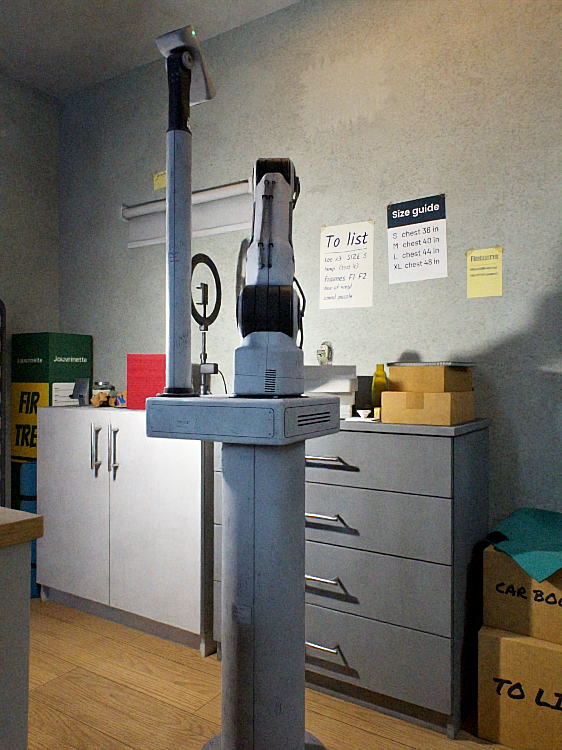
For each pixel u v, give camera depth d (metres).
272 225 1.257
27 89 2.798
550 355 1.707
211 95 1.249
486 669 1.482
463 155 1.846
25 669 0.730
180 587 1.945
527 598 1.471
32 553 2.410
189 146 1.204
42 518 0.737
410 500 1.524
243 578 1.110
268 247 1.213
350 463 1.619
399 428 1.528
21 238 2.772
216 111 2.392
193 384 2.456
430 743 1.469
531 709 1.427
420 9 1.923
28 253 2.803
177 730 1.520
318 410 1.160
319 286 2.127
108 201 2.746
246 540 1.108
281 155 2.219
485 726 1.483
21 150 2.772
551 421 1.705
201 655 1.920
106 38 2.417
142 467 2.043
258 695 1.102
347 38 2.068
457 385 1.606
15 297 2.746
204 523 1.915
